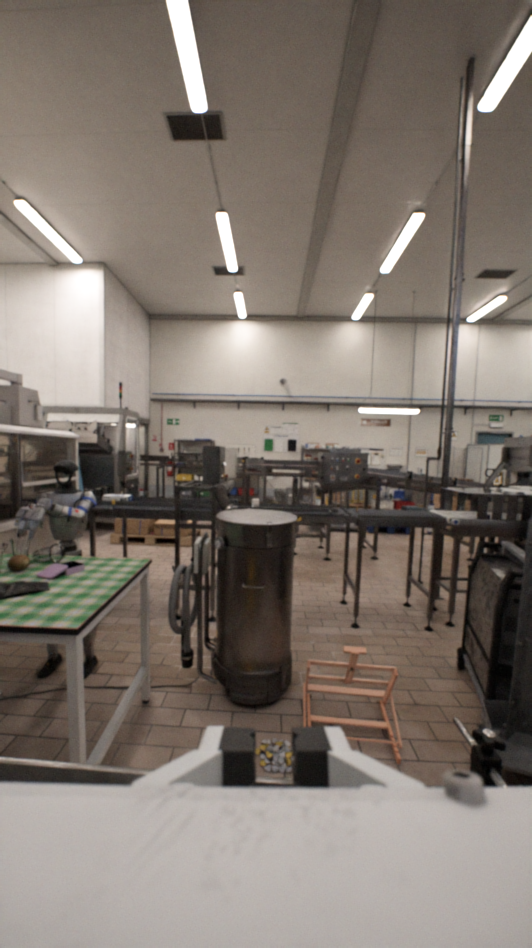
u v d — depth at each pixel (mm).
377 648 2526
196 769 80
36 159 4264
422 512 3011
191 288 7670
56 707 1855
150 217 5335
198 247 6109
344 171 4359
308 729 101
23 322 6829
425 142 3902
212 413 9425
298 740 94
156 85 3356
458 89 3303
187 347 9300
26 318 6820
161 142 4004
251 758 89
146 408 9264
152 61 3139
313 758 88
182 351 9315
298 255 6278
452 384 3278
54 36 2941
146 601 1853
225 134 3875
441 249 5946
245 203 4986
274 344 9195
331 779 86
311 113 3609
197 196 4868
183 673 2182
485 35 2848
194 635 2643
